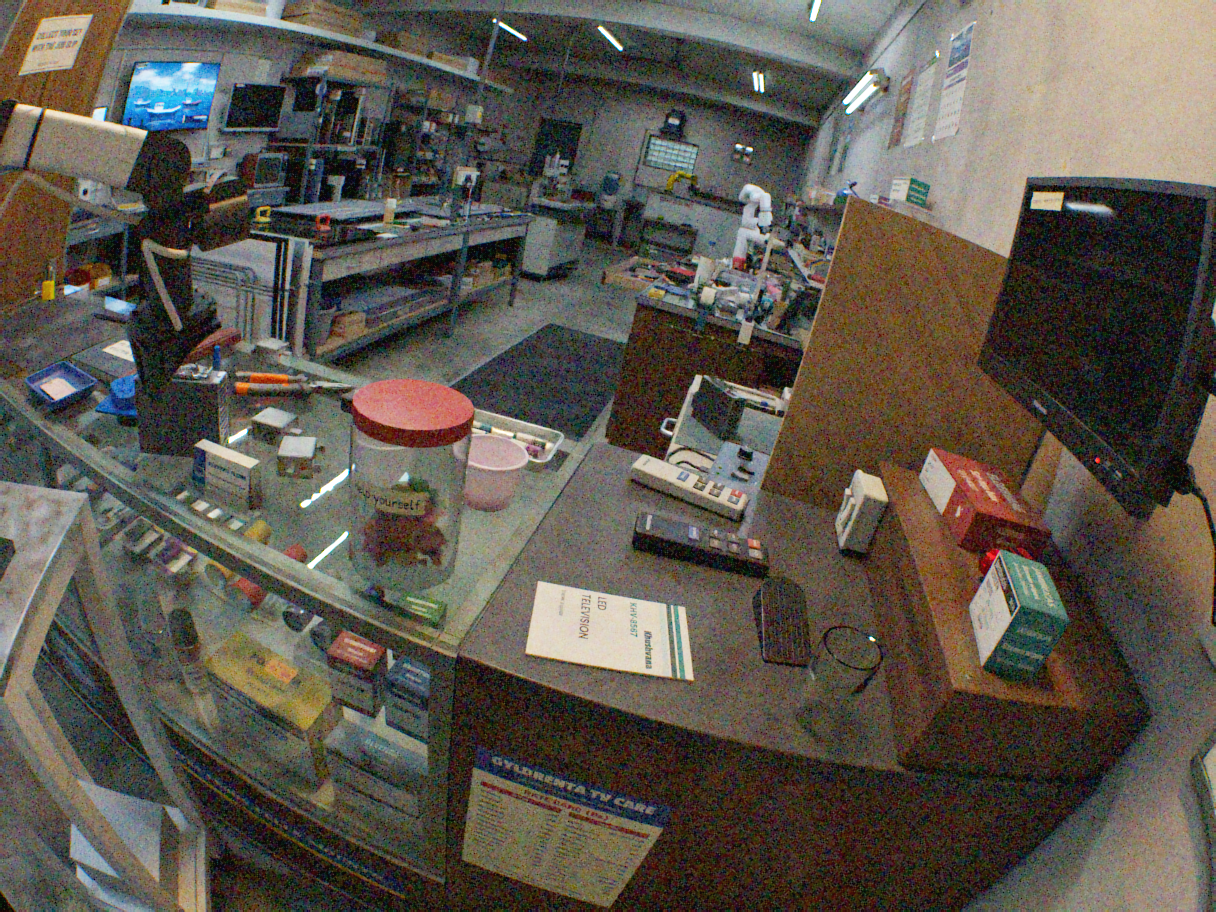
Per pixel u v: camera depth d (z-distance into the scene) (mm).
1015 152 1109
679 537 711
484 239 4272
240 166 4227
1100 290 453
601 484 834
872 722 518
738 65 6072
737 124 9762
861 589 729
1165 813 293
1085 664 474
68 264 2840
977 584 589
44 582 392
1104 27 604
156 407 602
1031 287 620
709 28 4301
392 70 5949
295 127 4477
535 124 10453
